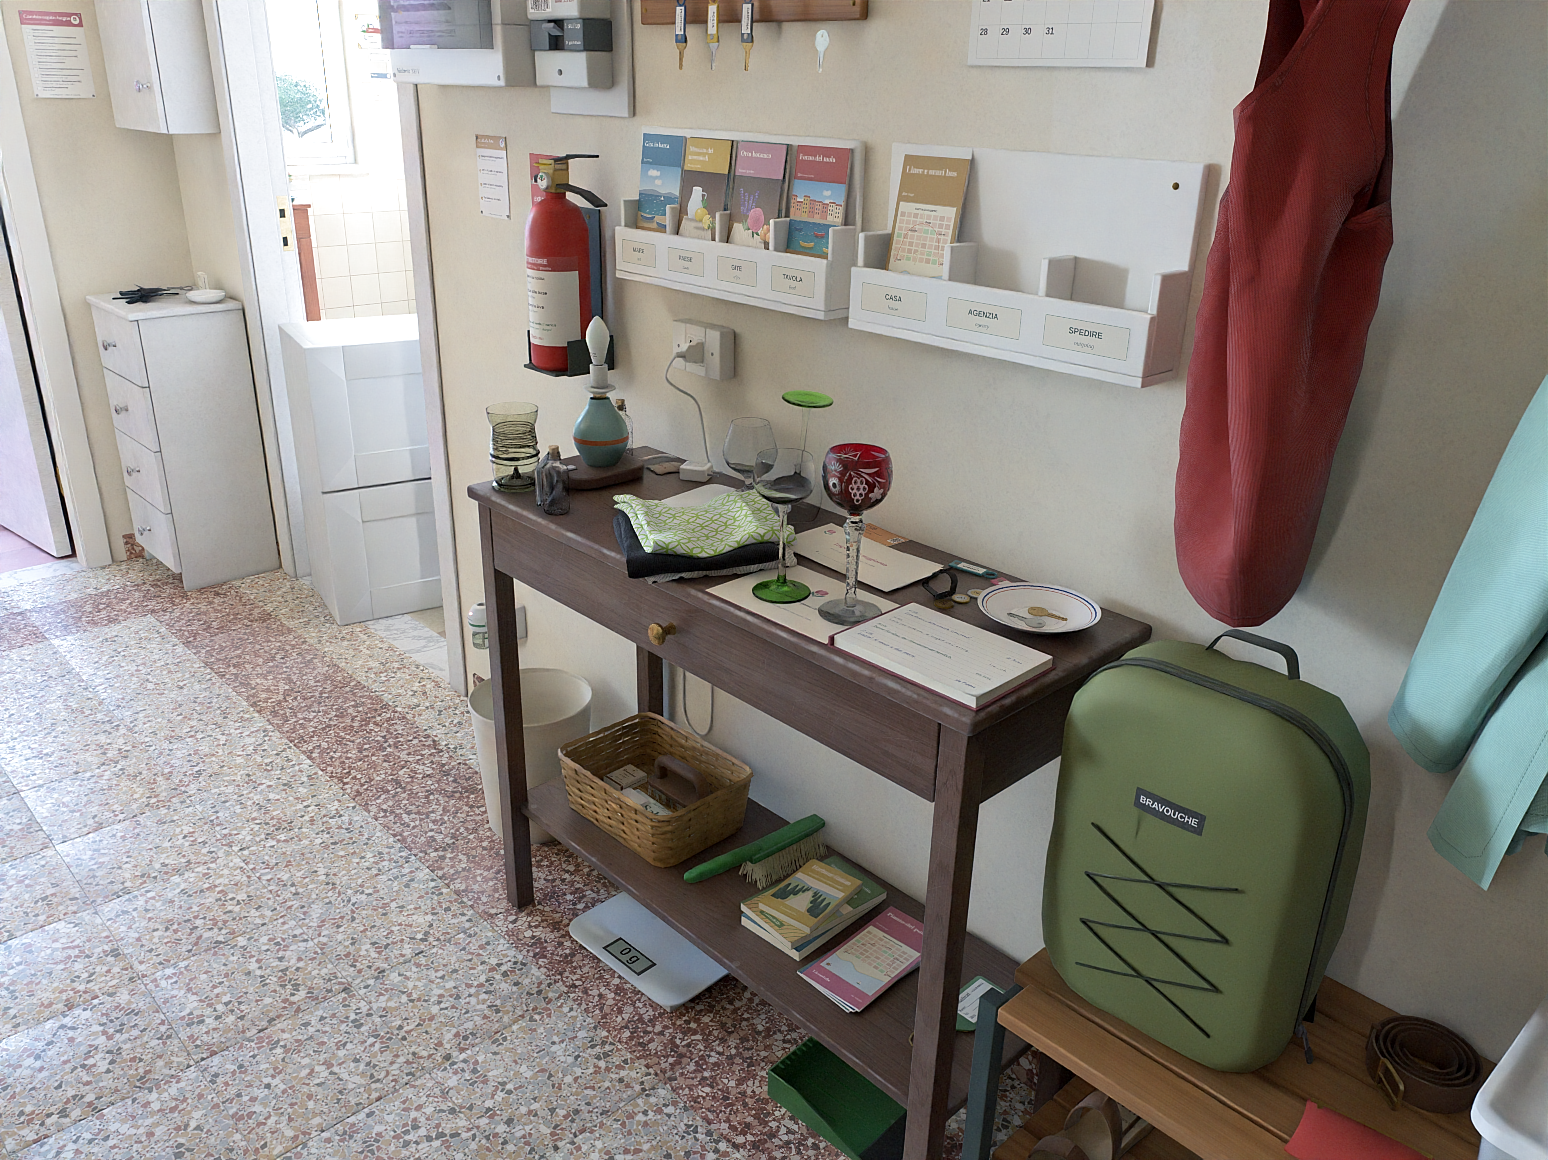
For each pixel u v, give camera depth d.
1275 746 1.079
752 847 1.874
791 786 2.058
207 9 2.985
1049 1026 1.306
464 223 2.376
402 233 6.110
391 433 3.145
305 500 3.361
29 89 3.139
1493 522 1.049
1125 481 1.434
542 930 2.113
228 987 1.964
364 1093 1.766
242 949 2.049
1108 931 1.254
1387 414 1.197
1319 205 1.040
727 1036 1.890
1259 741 1.087
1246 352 1.098
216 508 3.430
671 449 2.068
